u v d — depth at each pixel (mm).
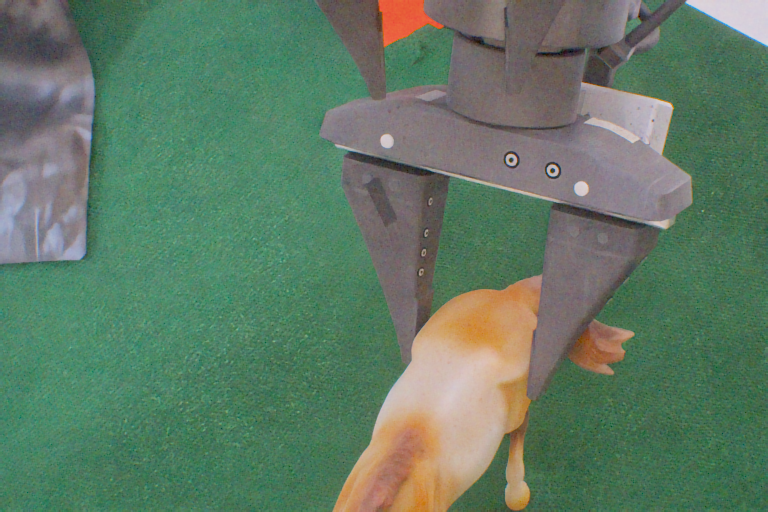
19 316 1112
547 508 1022
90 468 1054
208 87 1194
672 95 1169
